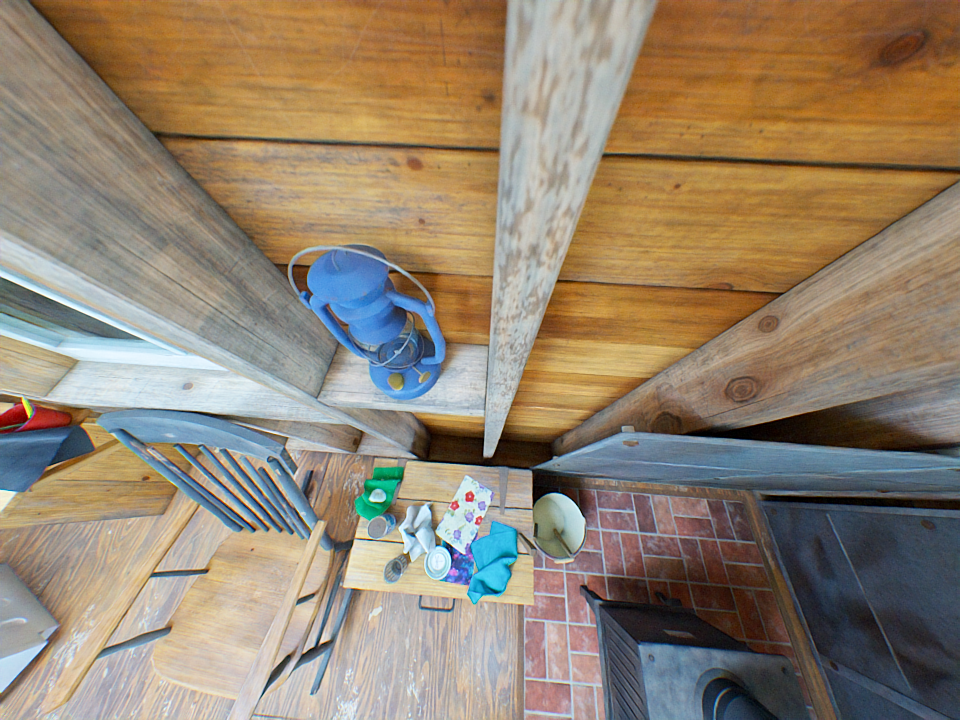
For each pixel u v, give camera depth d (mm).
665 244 313
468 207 289
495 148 246
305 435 1123
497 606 1287
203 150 257
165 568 1349
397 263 371
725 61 182
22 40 177
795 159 229
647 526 1444
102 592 1303
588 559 1373
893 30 165
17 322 631
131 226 235
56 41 190
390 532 985
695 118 210
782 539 1338
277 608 958
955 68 177
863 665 1034
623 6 75
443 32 179
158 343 618
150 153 244
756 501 1473
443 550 963
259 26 183
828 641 1140
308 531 1010
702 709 724
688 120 211
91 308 509
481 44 183
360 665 1189
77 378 732
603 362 598
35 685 1154
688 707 733
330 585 1321
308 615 950
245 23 182
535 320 215
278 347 406
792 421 687
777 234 291
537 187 121
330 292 270
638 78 192
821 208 263
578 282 382
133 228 236
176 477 857
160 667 862
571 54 84
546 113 97
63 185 197
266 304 380
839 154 224
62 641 1220
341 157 253
